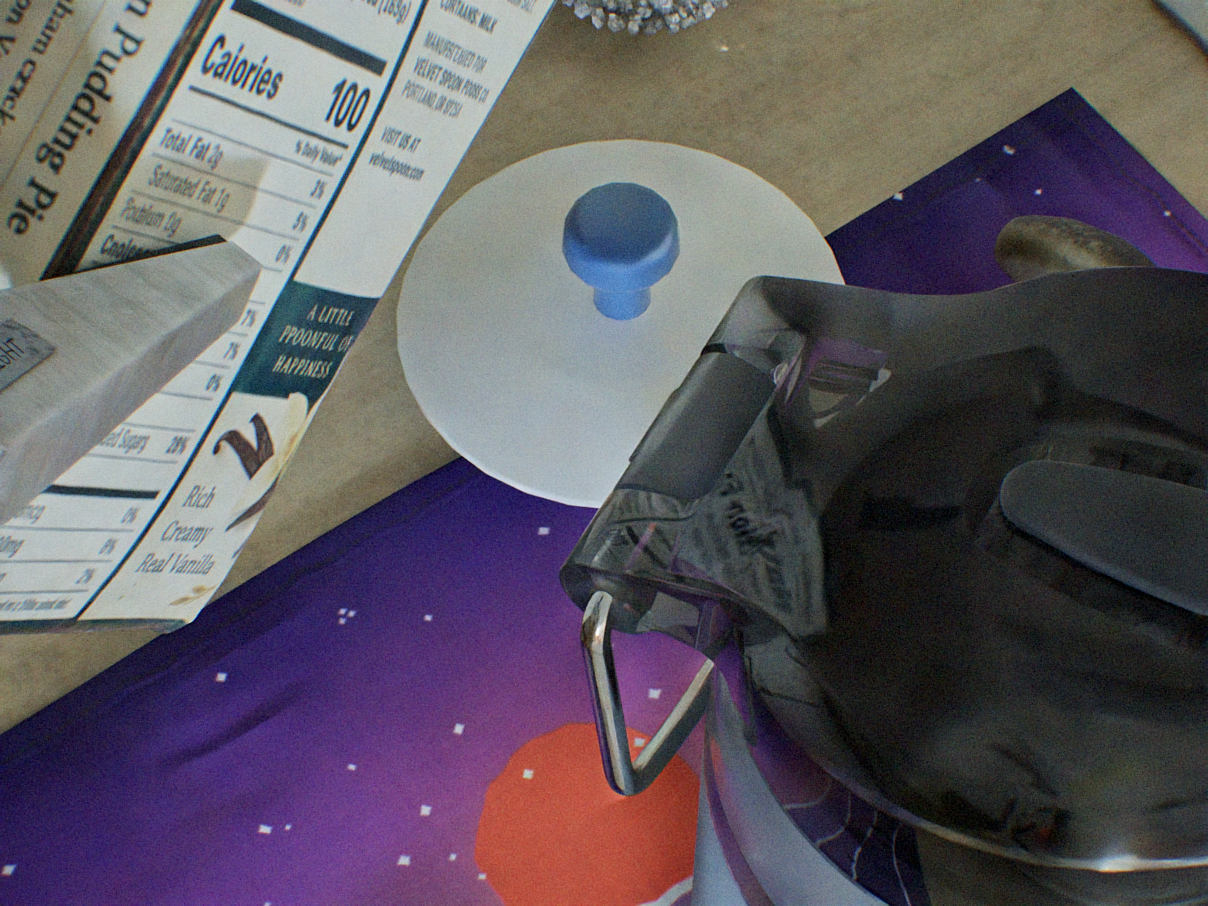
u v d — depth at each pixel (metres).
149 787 0.582
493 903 0.571
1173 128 0.669
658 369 0.616
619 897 0.572
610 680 0.346
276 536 0.613
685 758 0.587
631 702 0.593
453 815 0.580
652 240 0.602
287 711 0.591
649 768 0.371
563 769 0.585
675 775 0.585
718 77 0.675
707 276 0.628
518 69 0.675
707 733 0.358
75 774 0.584
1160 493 0.319
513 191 0.646
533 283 0.628
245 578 0.608
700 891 0.381
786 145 0.665
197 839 0.577
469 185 0.659
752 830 0.341
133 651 0.599
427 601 0.604
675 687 0.595
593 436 0.610
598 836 0.578
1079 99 0.672
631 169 0.648
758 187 0.647
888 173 0.662
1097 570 0.316
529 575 0.607
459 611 0.603
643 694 0.594
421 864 0.575
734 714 0.335
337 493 0.618
